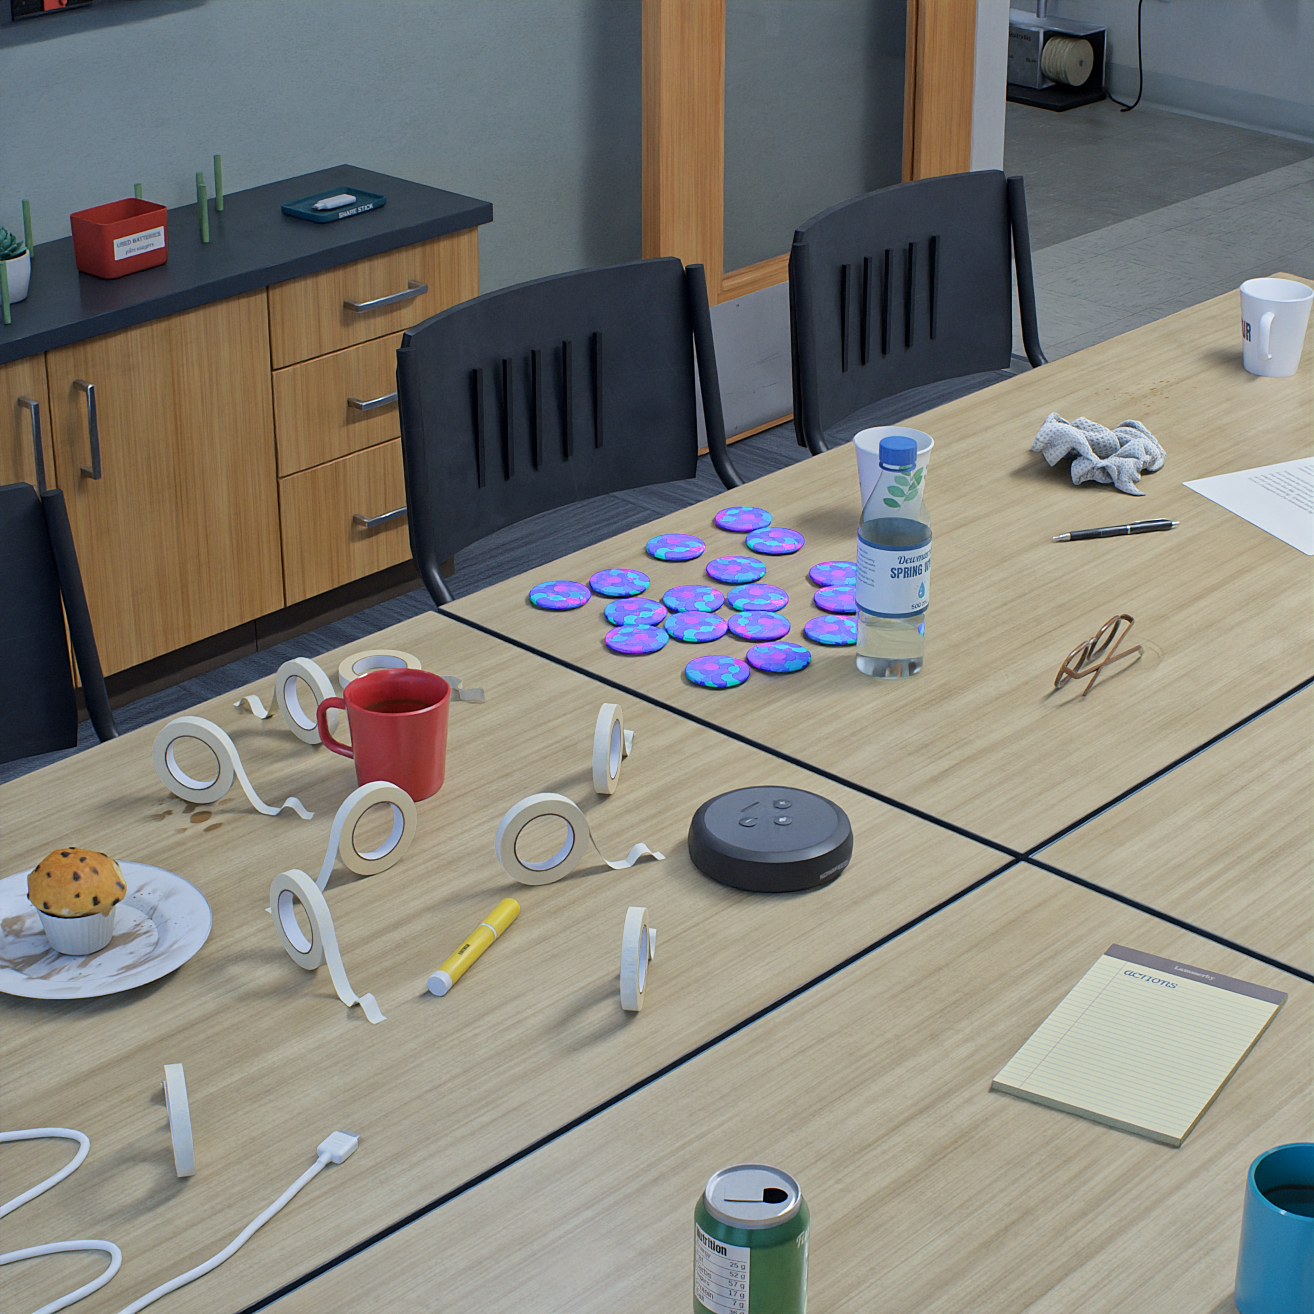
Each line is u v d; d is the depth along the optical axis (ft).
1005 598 8.472
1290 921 6.682
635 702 7.806
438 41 14.573
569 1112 5.952
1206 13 23.702
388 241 13.171
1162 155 22.826
